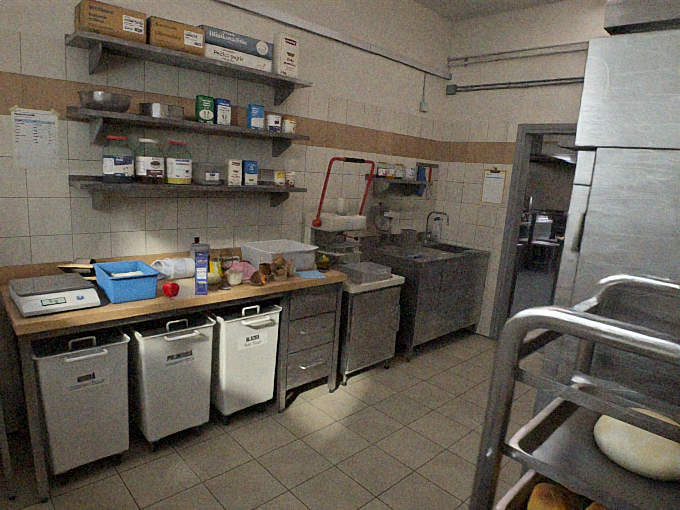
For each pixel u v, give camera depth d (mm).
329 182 3560
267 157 3107
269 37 2929
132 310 1950
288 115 3159
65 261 2321
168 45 2273
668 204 748
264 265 2620
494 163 4129
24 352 1696
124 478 2061
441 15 4131
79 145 2275
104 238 2457
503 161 4062
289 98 3135
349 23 3380
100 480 2030
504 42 3935
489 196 4190
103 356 1927
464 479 2241
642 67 754
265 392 2653
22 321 1680
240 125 2911
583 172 863
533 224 7943
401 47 3837
